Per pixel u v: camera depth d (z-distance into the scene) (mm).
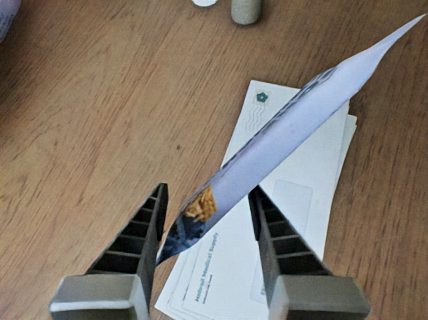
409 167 271
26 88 343
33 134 320
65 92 337
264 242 126
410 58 311
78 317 95
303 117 127
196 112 312
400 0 337
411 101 294
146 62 342
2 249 278
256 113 299
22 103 336
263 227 128
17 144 317
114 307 92
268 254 118
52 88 340
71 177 298
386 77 306
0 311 260
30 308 258
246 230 258
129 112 320
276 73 320
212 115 309
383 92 300
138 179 291
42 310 256
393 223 255
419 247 247
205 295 242
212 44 343
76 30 369
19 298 261
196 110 313
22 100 338
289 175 272
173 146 300
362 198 265
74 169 301
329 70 138
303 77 315
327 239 255
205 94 319
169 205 278
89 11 378
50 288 261
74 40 363
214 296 241
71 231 278
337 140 280
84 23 372
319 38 331
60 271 266
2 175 306
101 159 302
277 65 324
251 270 246
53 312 93
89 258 267
